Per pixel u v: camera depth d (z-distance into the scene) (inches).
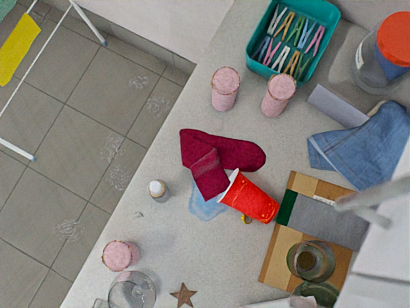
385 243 14.23
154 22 66.45
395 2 36.57
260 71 39.57
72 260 71.92
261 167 38.91
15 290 70.88
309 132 39.56
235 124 39.82
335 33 41.71
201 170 37.77
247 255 37.23
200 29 60.73
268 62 40.53
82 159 75.72
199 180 38.40
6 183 74.95
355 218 37.46
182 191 38.53
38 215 73.64
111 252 32.32
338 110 37.54
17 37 62.14
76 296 36.62
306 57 41.06
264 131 39.64
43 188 74.67
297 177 38.48
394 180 10.83
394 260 12.90
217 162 38.12
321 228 37.30
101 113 77.53
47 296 70.63
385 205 16.01
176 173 38.89
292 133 39.56
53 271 71.55
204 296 36.52
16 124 77.29
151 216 38.07
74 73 79.30
